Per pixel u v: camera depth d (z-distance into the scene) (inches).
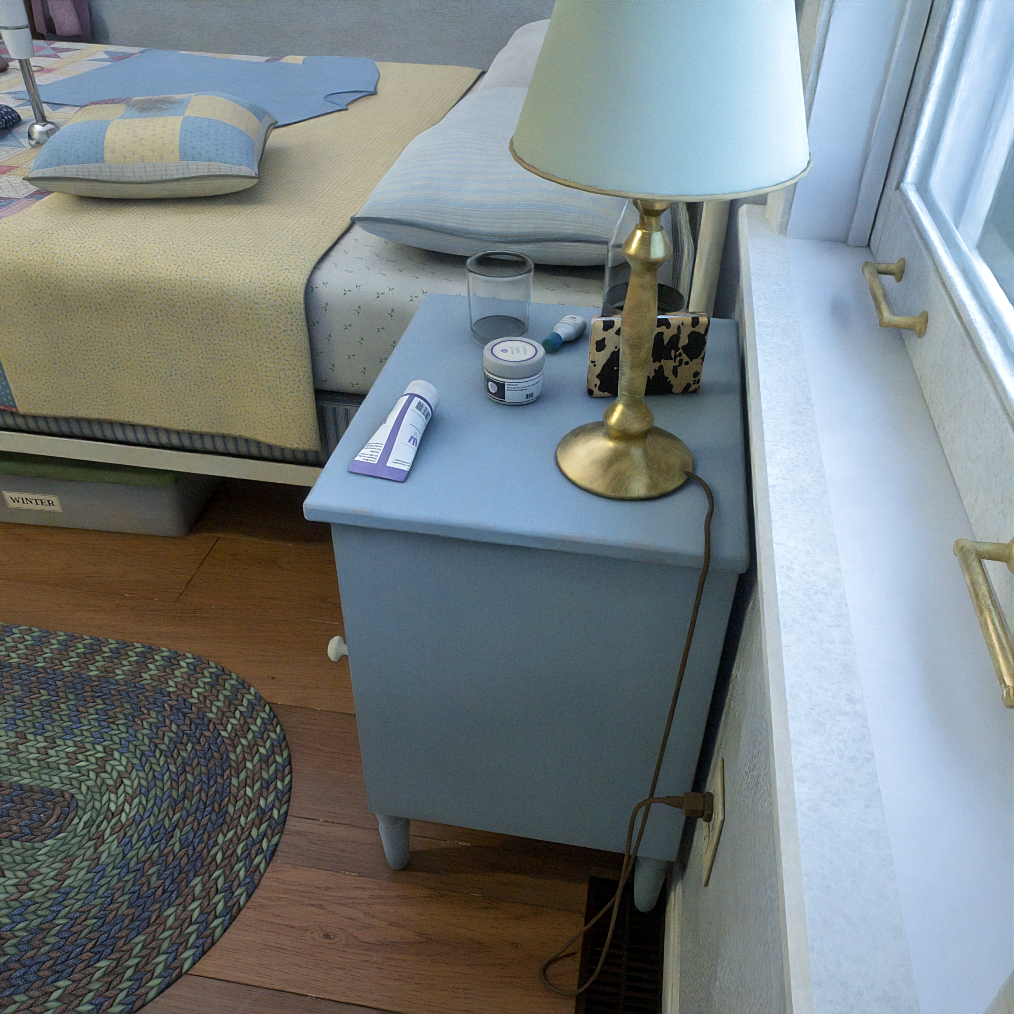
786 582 19.48
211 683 58.91
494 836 50.69
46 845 49.71
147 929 46.12
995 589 19.23
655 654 35.53
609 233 49.34
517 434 36.93
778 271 32.69
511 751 40.63
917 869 14.25
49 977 44.24
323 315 53.33
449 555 34.25
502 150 52.25
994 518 19.71
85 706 57.27
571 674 37.01
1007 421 19.80
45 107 78.89
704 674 35.74
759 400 25.57
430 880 48.57
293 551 69.67
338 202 61.41
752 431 24.67
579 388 39.95
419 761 42.21
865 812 15.03
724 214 45.26
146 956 45.06
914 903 13.81
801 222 34.85
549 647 36.29
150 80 86.16
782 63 24.82
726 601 33.31
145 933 45.96
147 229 56.55
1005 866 14.33
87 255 54.04
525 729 39.56
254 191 62.74
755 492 22.64
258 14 140.60
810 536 20.73
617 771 40.22
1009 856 14.47
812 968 13.00
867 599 19.10
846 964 13.06
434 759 41.92
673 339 37.97
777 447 23.62
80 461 68.05
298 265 53.17
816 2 31.47
